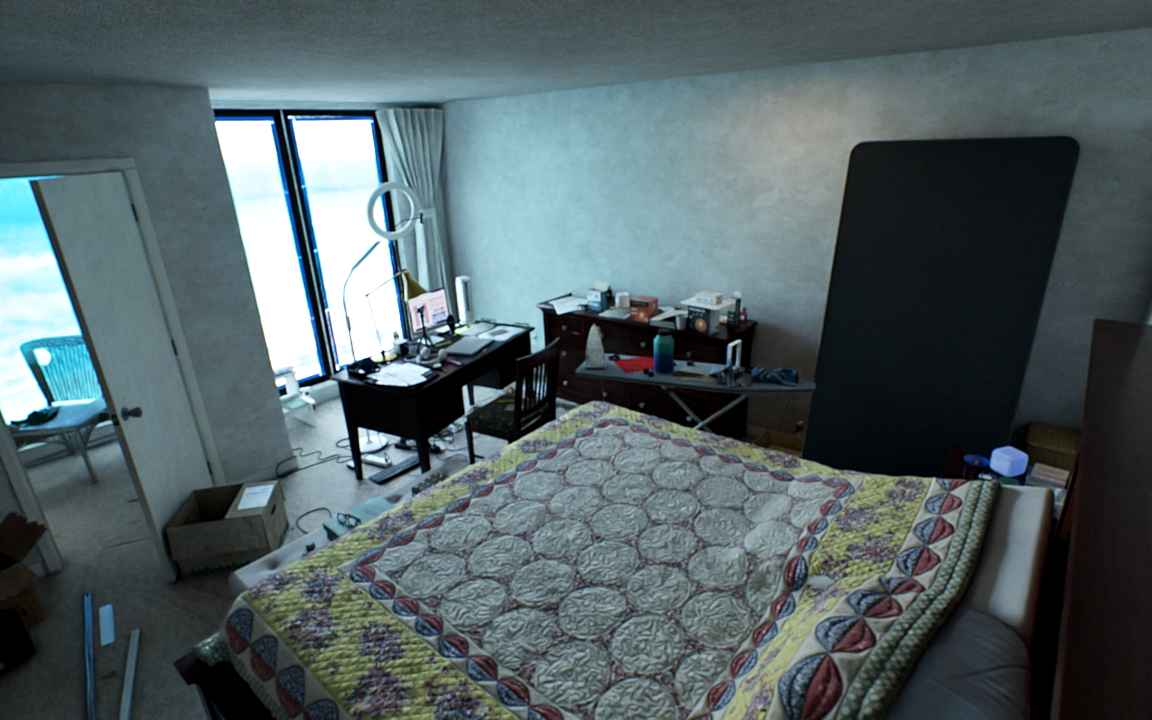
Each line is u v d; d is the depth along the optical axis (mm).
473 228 5689
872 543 1805
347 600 1827
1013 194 2823
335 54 2344
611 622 1701
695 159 4044
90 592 3067
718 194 4013
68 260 2563
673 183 4203
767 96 3627
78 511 3807
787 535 1952
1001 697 1194
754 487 2318
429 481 2994
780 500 2197
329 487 3957
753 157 3790
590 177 4644
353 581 1903
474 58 2622
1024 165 2781
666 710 1431
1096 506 990
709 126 3914
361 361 3761
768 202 3813
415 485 2964
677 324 3958
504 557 1986
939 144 2980
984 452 3046
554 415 3981
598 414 2981
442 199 5850
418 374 3656
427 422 3658
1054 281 3007
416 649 1641
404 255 5654
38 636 2822
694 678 1509
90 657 2668
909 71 3135
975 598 1503
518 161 5072
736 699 1411
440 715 1444
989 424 3015
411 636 1683
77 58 2183
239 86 3353
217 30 1787
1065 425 3155
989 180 2873
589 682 1515
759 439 3967
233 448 3869
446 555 2008
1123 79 2644
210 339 3637
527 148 4966
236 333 3745
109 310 2842
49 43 1878
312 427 4818
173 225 3374
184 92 3291
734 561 1899
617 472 2449
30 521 3132
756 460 2501
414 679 1546
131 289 3083
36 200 2445
